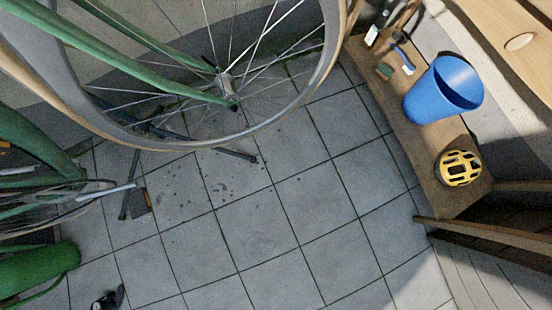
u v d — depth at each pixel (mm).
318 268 892
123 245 900
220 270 887
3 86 606
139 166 895
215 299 858
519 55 329
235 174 981
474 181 776
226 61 1036
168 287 864
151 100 1038
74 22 514
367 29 1181
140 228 921
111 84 783
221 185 969
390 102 849
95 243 897
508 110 673
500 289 584
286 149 1007
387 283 873
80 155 998
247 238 920
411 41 981
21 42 156
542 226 595
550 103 321
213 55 949
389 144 1016
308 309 852
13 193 351
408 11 826
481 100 579
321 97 1068
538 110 605
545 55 308
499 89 674
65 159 326
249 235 922
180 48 808
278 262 898
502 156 752
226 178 977
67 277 859
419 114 747
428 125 829
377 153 1006
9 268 686
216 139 643
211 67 373
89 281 857
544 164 643
